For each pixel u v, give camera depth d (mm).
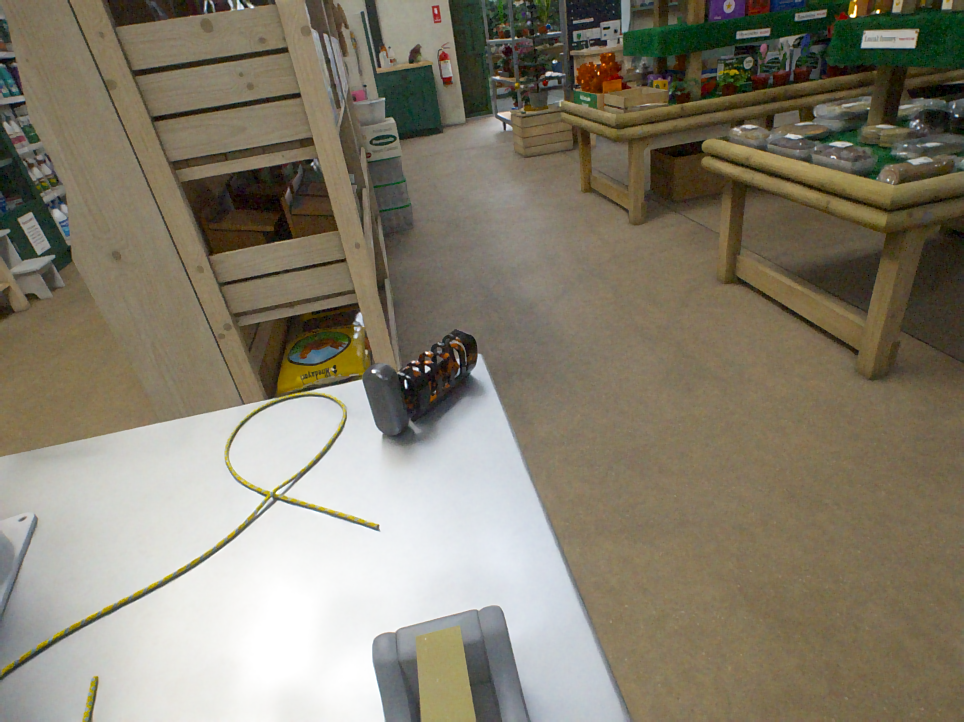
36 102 1284
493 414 464
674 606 1277
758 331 2246
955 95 2469
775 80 3322
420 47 7406
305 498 406
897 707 1039
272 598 334
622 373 2119
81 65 1268
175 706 284
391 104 7419
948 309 2197
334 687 282
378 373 424
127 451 487
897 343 1826
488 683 252
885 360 1853
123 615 337
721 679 1125
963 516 1376
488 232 3763
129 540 392
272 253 1564
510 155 5839
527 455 1792
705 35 3241
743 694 1095
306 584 340
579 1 5320
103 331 3164
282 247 1561
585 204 4021
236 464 451
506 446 427
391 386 428
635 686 1137
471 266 3269
